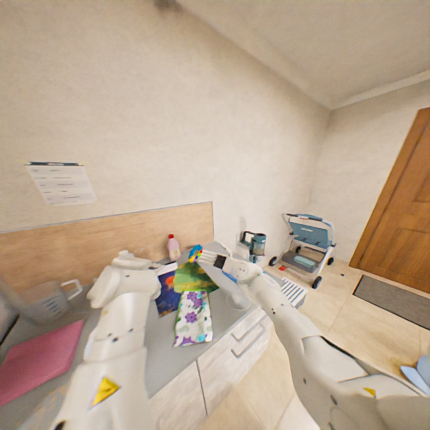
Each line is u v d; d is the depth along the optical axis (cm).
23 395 32.2
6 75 39.5
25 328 47.1
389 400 16.9
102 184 59.2
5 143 42.7
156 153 67.5
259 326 67.5
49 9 40.3
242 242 124.0
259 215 135.5
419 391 18.6
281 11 63.7
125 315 23.5
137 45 52.7
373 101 129.1
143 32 52.6
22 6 37.9
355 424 16.1
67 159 51.2
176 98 65.3
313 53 86.2
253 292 42.7
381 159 134.7
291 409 70.8
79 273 62.9
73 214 56.7
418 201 125.3
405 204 130.8
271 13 64.3
